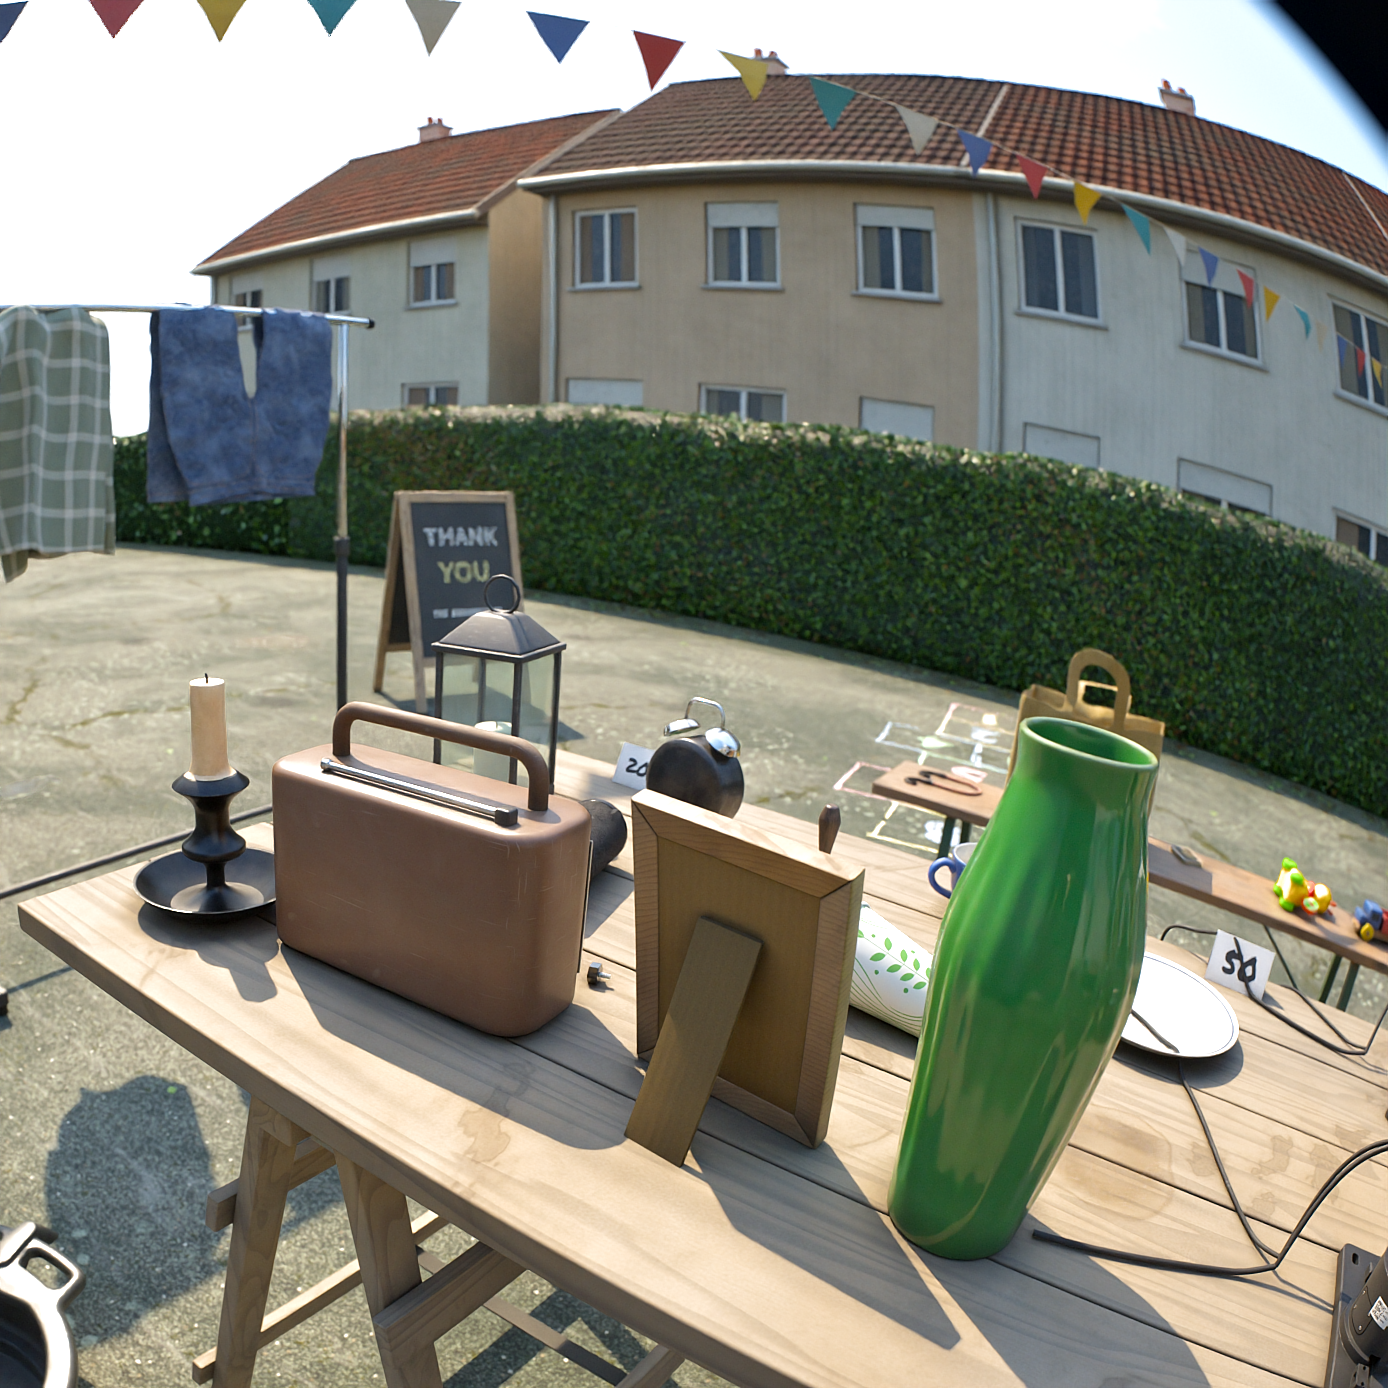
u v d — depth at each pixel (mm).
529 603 7345
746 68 1892
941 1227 484
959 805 2034
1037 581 5173
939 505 5498
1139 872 391
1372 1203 428
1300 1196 464
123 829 3125
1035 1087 424
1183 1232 468
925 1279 477
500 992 696
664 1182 573
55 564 10090
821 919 518
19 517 1985
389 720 757
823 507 6079
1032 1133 436
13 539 2015
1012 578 5275
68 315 1908
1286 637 3984
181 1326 1352
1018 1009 417
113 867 2856
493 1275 829
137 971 801
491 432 7799
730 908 572
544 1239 532
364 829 732
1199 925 2512
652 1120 602
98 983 825
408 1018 745
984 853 445
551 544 7692
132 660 5430
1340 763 3869
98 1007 2163
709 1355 463
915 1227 500
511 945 681
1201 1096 594
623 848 997
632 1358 1297
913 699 5088
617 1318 503
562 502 7510
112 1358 1284
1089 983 397
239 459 2348
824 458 5954
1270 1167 501
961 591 5578
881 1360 428
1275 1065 615
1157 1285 433
